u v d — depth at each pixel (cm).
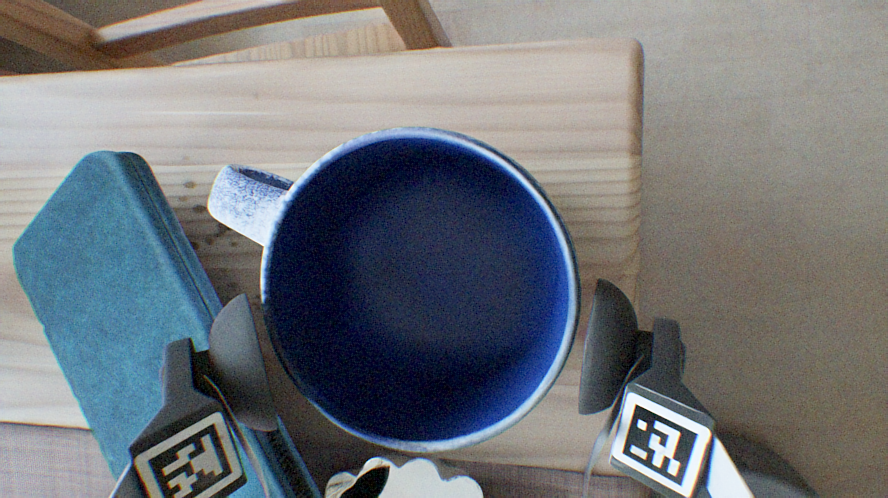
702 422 10.7
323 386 15.9
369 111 21.0
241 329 13.1
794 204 86.1
